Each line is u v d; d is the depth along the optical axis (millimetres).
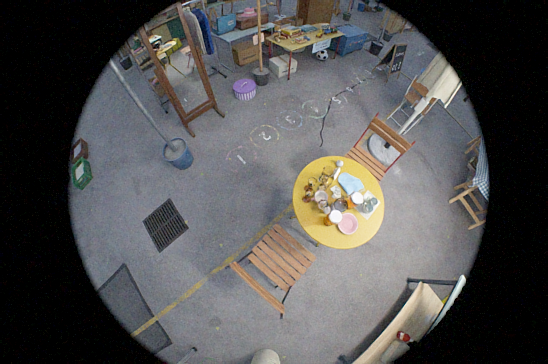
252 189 1935
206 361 1246
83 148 1968
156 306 1426
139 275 1530
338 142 2195
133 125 2264
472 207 1911
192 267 1613
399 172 2071
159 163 2026
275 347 1351
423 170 2101
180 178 1959
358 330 1408
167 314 1408
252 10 2052
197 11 1578
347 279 1612
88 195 1823
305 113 2351
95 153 2080
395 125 2368
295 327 1435
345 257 1694
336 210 979
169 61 1365
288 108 2380
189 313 1437
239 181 1965
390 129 1298
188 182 1944
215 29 2056
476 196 1982
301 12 2748
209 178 1969
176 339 1311
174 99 1709
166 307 1434
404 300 1503
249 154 2092
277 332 1413
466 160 2232
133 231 1703
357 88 2626
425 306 1261
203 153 2086
